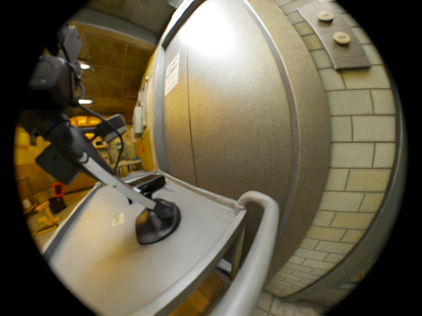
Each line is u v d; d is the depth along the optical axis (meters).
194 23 0.265
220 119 0.295
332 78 0.055
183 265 0.071
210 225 0.150
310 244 0.097
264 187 0.230
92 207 0.140
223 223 0.152
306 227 0.106
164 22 0.417
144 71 1.035
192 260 0.080
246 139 0.248
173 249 0.096
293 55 0.080
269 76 0.166
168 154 0.627
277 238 0.162
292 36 0.062
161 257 0.078
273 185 0.212
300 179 0.121
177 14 0.266
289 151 0.176
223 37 0.203
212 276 0.193
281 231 0.148
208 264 0.065
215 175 0.350
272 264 0.150
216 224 0.151
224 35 0.198
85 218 0.093
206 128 0.343
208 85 0.301
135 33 0.366
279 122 0.182
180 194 0.283
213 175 0.357
